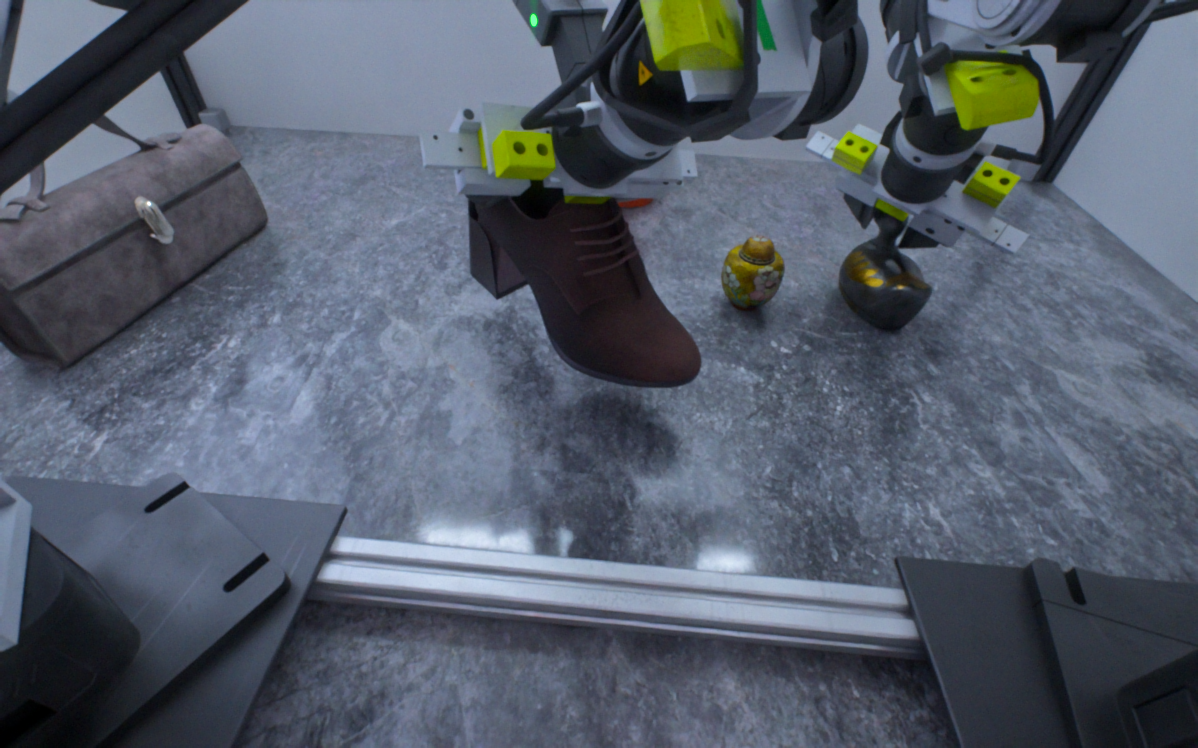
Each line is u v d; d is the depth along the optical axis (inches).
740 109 9.30
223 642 11.32
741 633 12.87
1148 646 11.59
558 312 16.36
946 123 15.14
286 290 23.01
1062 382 20.21
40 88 4.96
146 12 5.01
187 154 22.21
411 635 13.08
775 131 11.55
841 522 15.65
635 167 12.30
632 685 12.43
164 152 21.63
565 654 12.87
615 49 9.73
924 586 12.83
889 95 31.66
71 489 14.08
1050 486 16.78
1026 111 13.30
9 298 17.15
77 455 16.60
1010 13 11.83
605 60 9.83
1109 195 29.10
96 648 10.02
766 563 14.68
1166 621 11.98
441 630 13.18
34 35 26.15
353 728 11.67
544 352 20.62
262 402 18.38
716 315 22.59
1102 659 11.37
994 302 23.83
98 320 19.67
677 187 15.72
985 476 16.98
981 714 10.92
